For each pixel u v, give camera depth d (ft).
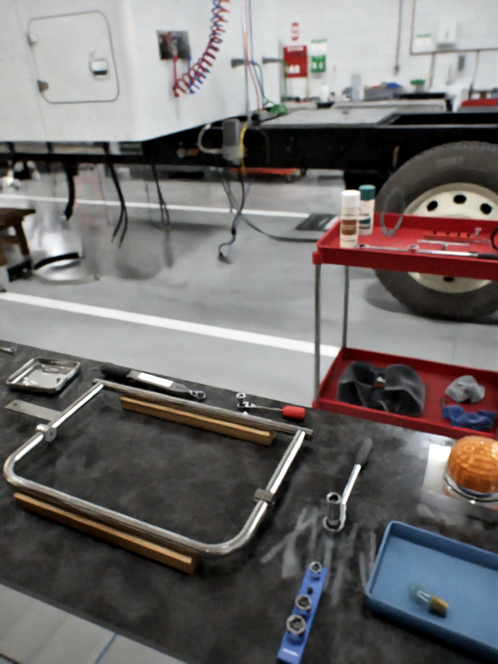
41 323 11.513
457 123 12.418
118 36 9.456
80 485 2.819
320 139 11.223
